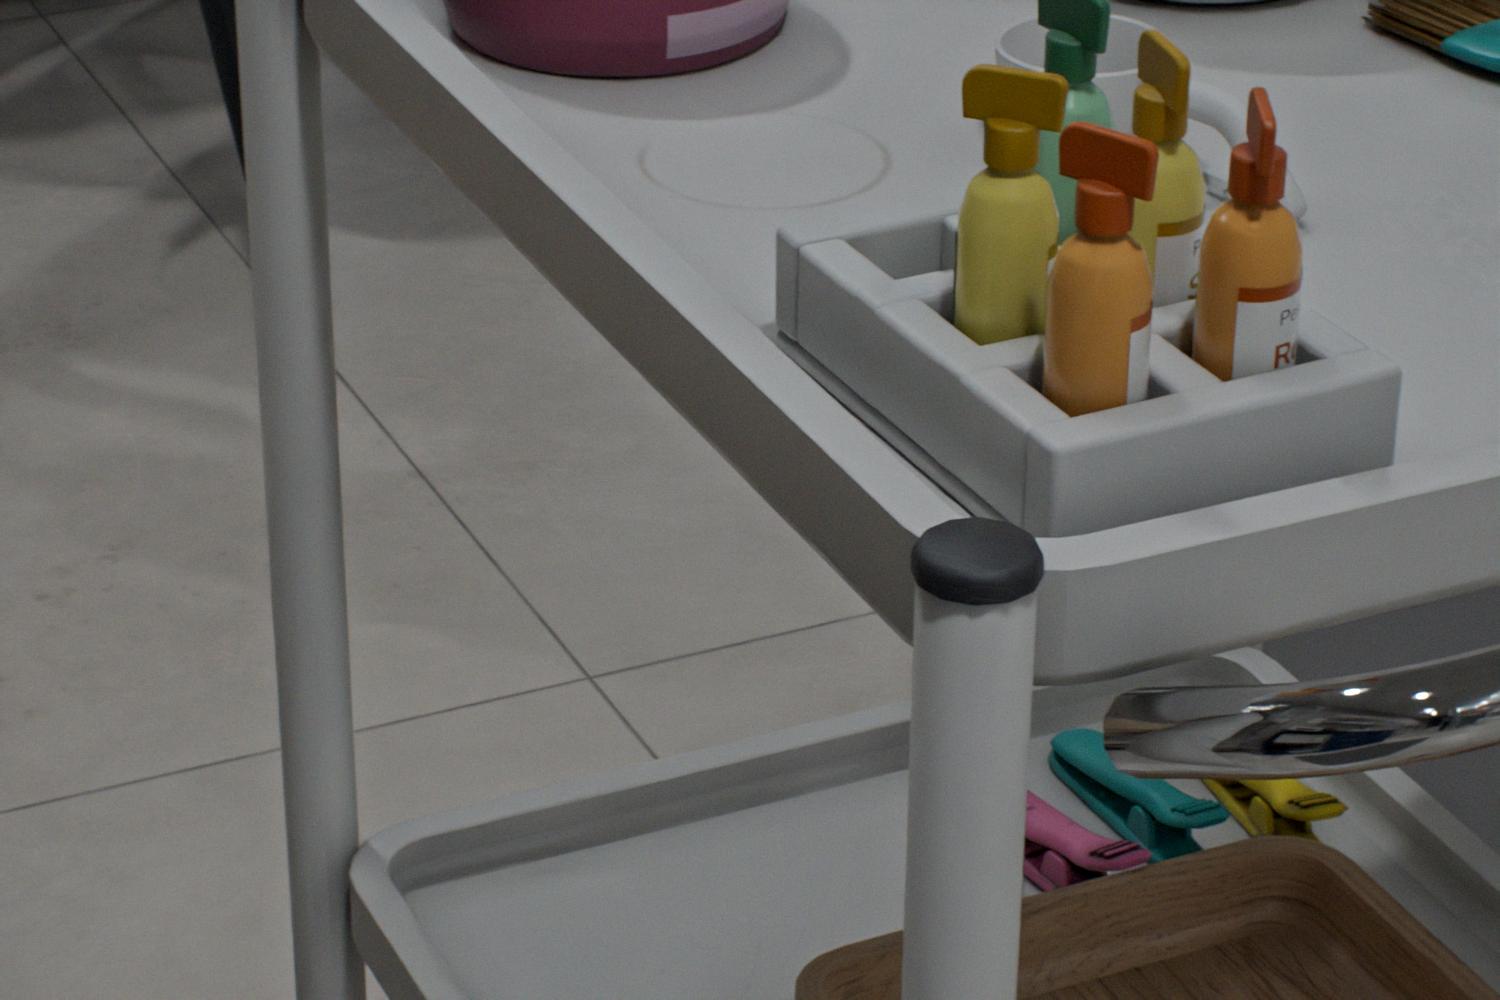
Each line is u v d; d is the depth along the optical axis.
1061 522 0.728
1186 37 0.998
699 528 2.350
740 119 0.944
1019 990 1.124
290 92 1.043
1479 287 0.858
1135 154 0.718
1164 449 0.732
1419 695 0.675
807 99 0.956
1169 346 0.761
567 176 0.870
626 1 0.953
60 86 3.001
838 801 1.224
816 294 0.800
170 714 2.146
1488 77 0.974
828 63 0.979
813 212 0.893
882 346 0.777
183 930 1.955
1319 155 0.926
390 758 2.106
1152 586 0.716
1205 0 1.011
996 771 0.704
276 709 2.152
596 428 2.472
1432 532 0.742
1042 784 1.234
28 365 2.549
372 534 2.340
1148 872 1.142
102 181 2.831
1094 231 0.726
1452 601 1.564
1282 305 0.748
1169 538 0.716
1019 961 1.125
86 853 2.018
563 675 2.189
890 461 0.744
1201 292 0.753
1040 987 1.126
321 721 1.140
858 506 0.740
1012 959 0.730
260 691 2.170
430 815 1.185
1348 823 1.215
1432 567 0.746
